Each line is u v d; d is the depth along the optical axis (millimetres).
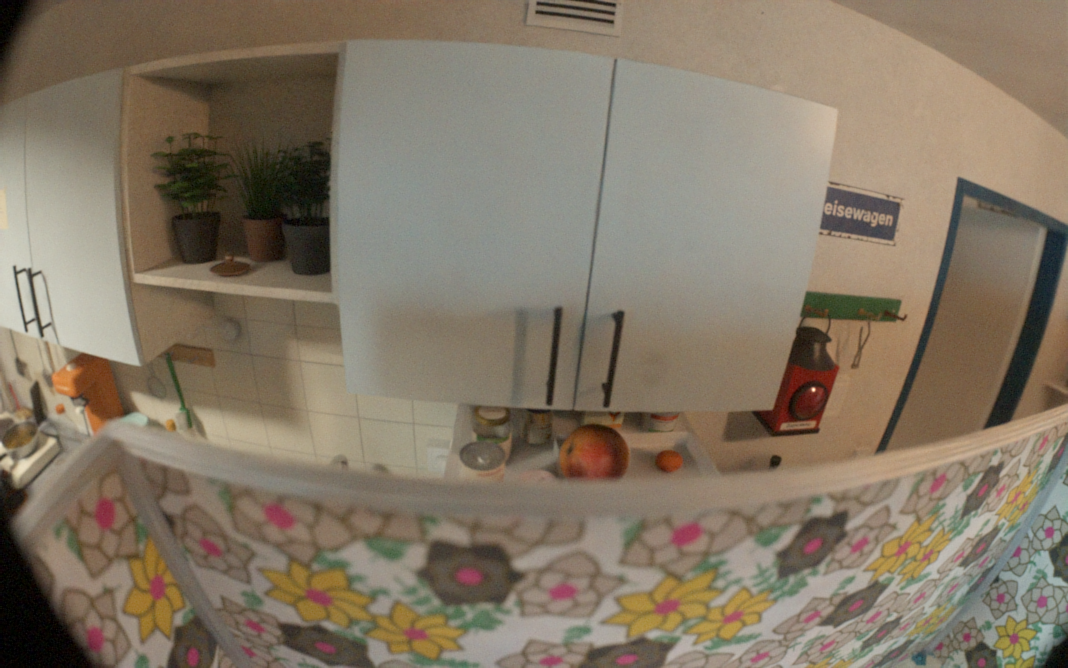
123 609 216
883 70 958
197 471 279
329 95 845
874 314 1144
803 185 698
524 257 687
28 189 512
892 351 1217
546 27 870
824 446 1293
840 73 953
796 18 905
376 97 594
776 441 1255
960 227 1865
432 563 353
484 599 375
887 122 1001
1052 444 499
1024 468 491
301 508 321
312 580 350
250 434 1069
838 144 1007
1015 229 1499
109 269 601
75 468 208
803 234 723
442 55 588
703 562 394
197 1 735
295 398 1050
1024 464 486
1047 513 536
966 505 472
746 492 343
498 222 667
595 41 891
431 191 644
